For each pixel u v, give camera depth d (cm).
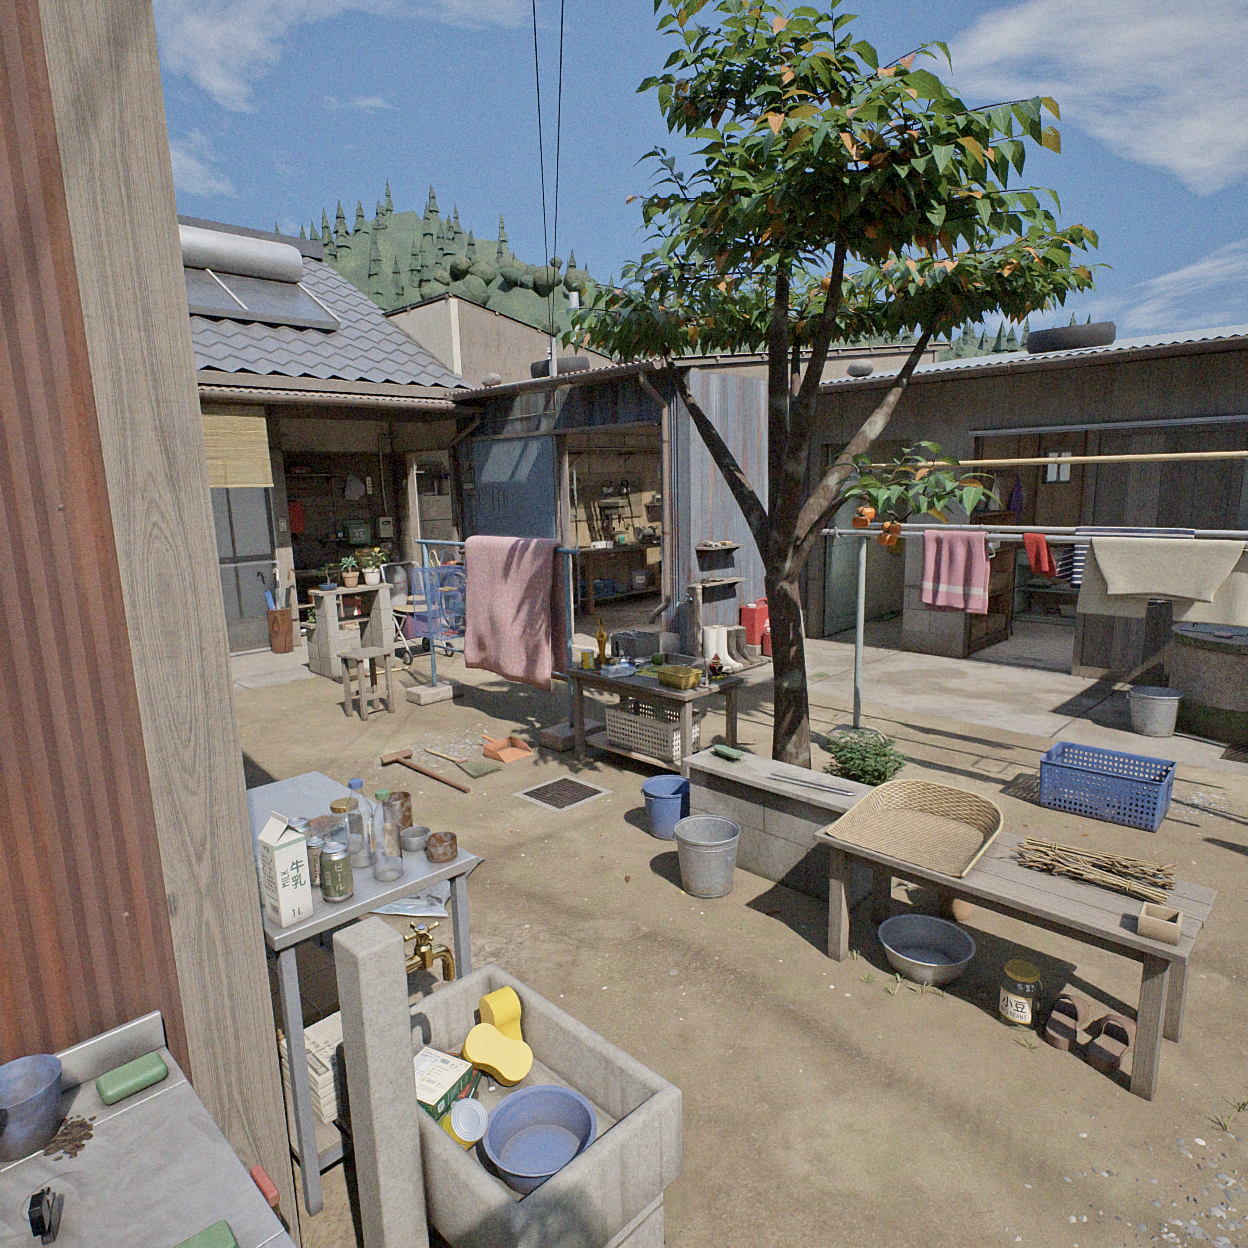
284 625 791.0
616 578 1075.6
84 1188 100.4
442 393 820.1
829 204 249.8
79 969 118.7
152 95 112.0
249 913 135.3
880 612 911.8
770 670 675.8
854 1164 189.8
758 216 253.3
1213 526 555.9
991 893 223.7
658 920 296.9
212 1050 133.6
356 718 566.0
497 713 569.6
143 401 115.6
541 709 576.9
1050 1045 227.4
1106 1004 244.2
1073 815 378.0
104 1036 119.5
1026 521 868.7
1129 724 509.9
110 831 119.4
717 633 680.8
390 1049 136.2
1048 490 868.3
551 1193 131.8
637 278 336.6
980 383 653.3
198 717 125.9
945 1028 235.4
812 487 776.9
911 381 626.4
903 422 703.5
